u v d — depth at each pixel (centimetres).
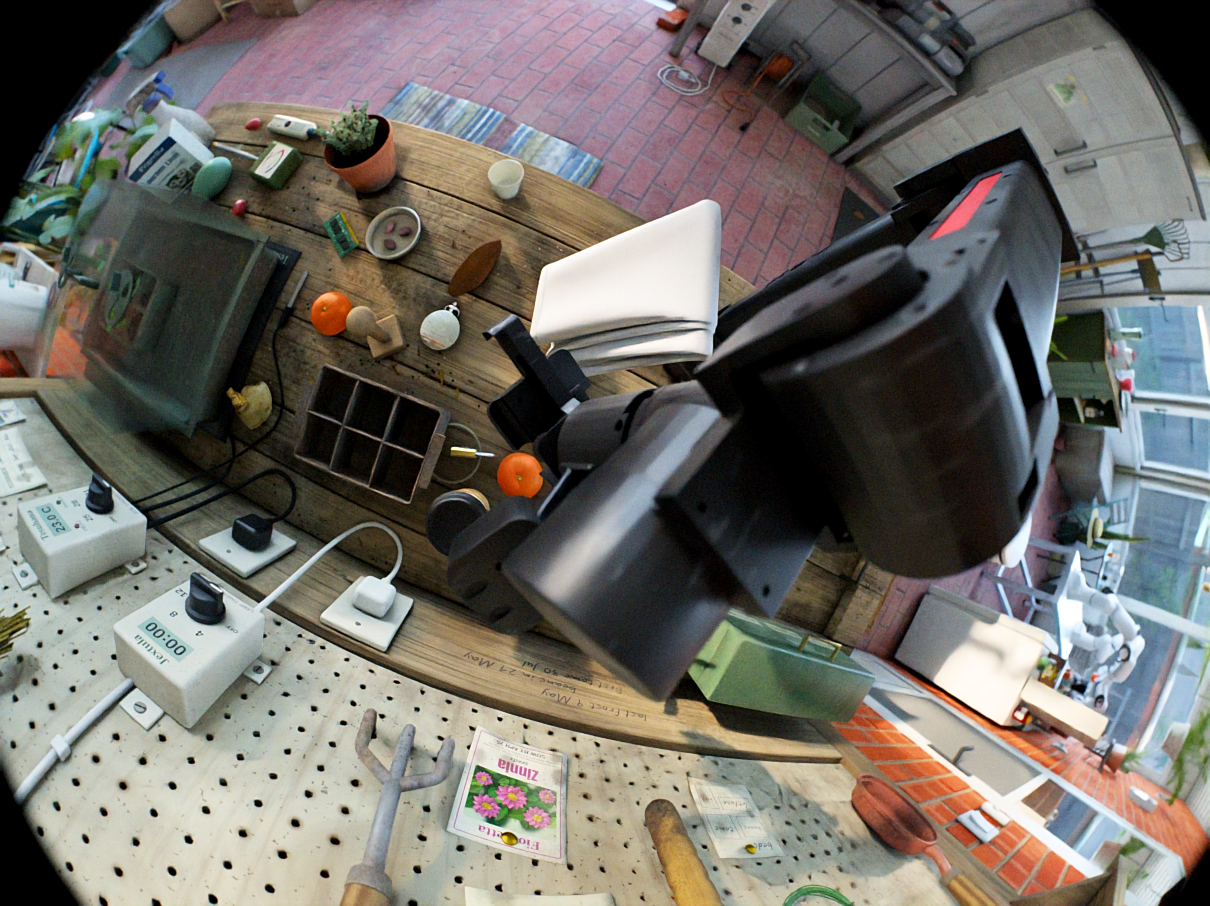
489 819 21.2
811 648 52.0
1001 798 50.9
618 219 44.9
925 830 28.7
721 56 106.8
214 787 10.6
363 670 28.9
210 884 5.4
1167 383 96.4
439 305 41.9
